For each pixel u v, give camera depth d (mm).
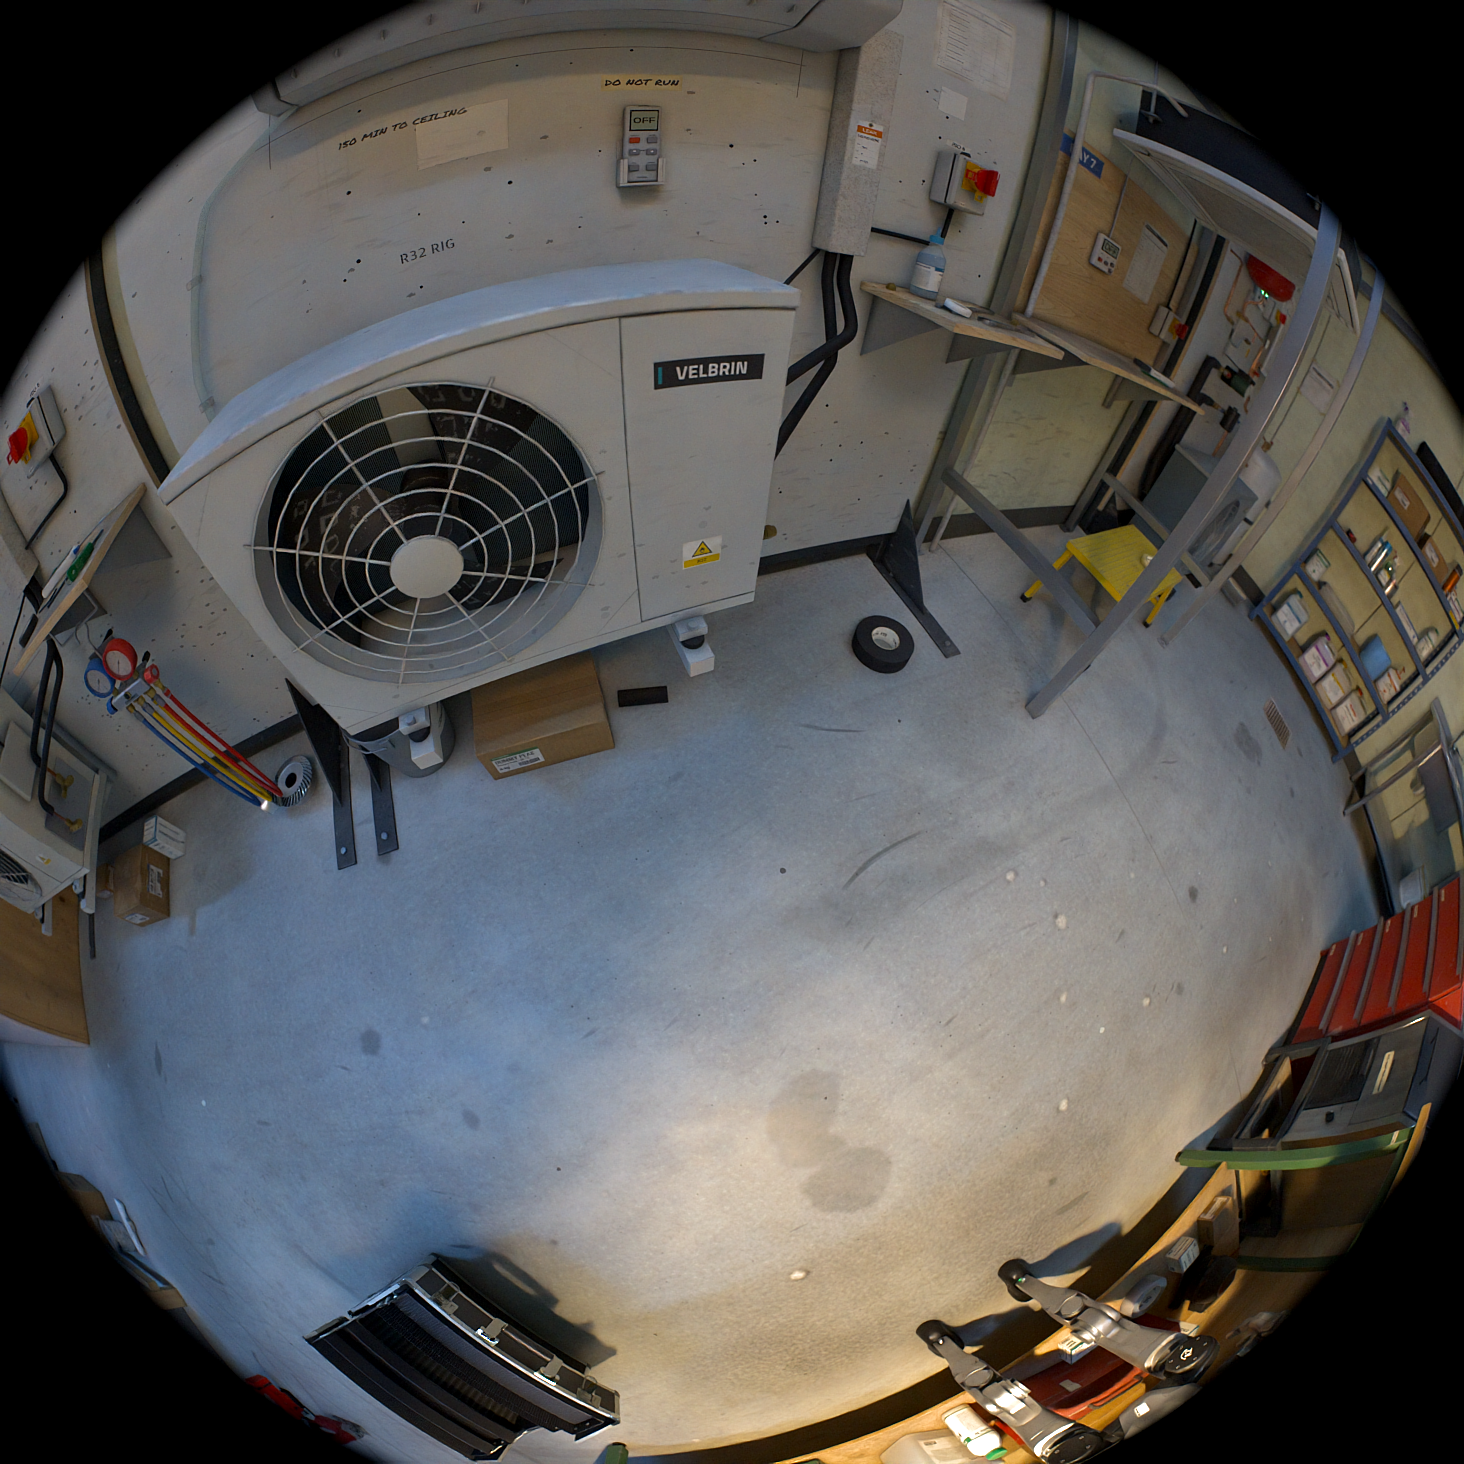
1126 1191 623
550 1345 439
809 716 1240
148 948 699
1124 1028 866
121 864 681
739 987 927
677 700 1237
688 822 1089
